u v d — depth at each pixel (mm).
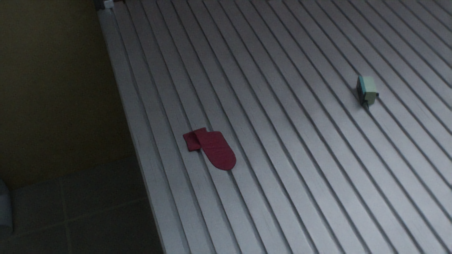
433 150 1119
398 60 1336
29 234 2011
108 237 1979
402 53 1355
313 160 1133
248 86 1318
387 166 1100
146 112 1257
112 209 2071
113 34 1494
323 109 1244
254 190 1073
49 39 1713
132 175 2187
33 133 1984
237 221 1022
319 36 1428
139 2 1627
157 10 1589
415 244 976
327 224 1014
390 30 1427
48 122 1970
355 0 1541
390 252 955
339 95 1257
